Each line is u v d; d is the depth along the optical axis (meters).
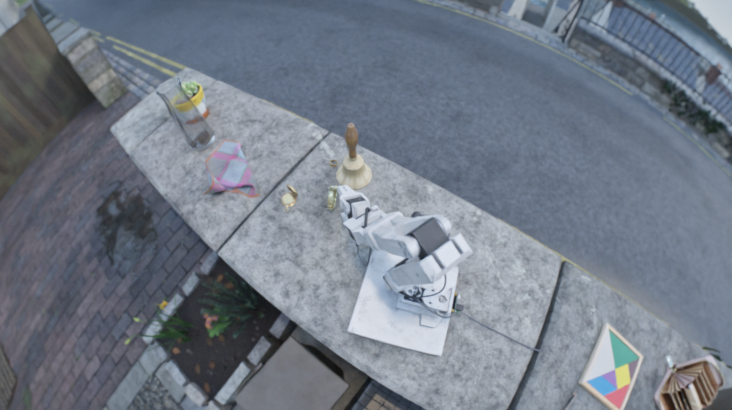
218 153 0.640
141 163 0.635
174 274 1.389
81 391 0.910
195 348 1.099
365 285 0.458
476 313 0.438
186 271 1.408
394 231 0.313
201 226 0.533
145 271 1.387
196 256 1.456
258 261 0.493
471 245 0.510
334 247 0.510
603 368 0.344
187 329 1.152
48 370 0.918
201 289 1.262
